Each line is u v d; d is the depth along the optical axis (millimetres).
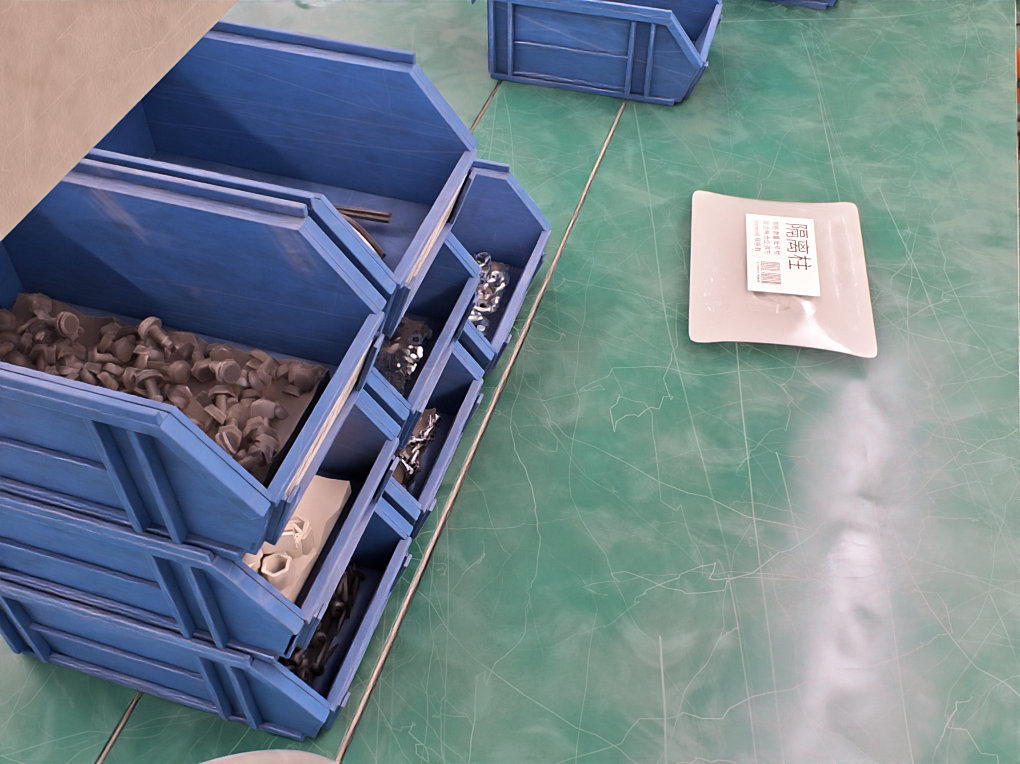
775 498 459
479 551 441
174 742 385
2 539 338
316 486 377
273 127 392
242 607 322
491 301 525
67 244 338
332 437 321
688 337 525
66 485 299
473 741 386
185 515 290
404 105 367
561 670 405
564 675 403
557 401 497
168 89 395
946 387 503
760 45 712
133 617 348
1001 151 631
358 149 387
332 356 338
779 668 405
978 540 444
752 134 642
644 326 531
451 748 384
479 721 391
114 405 251
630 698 397
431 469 456
